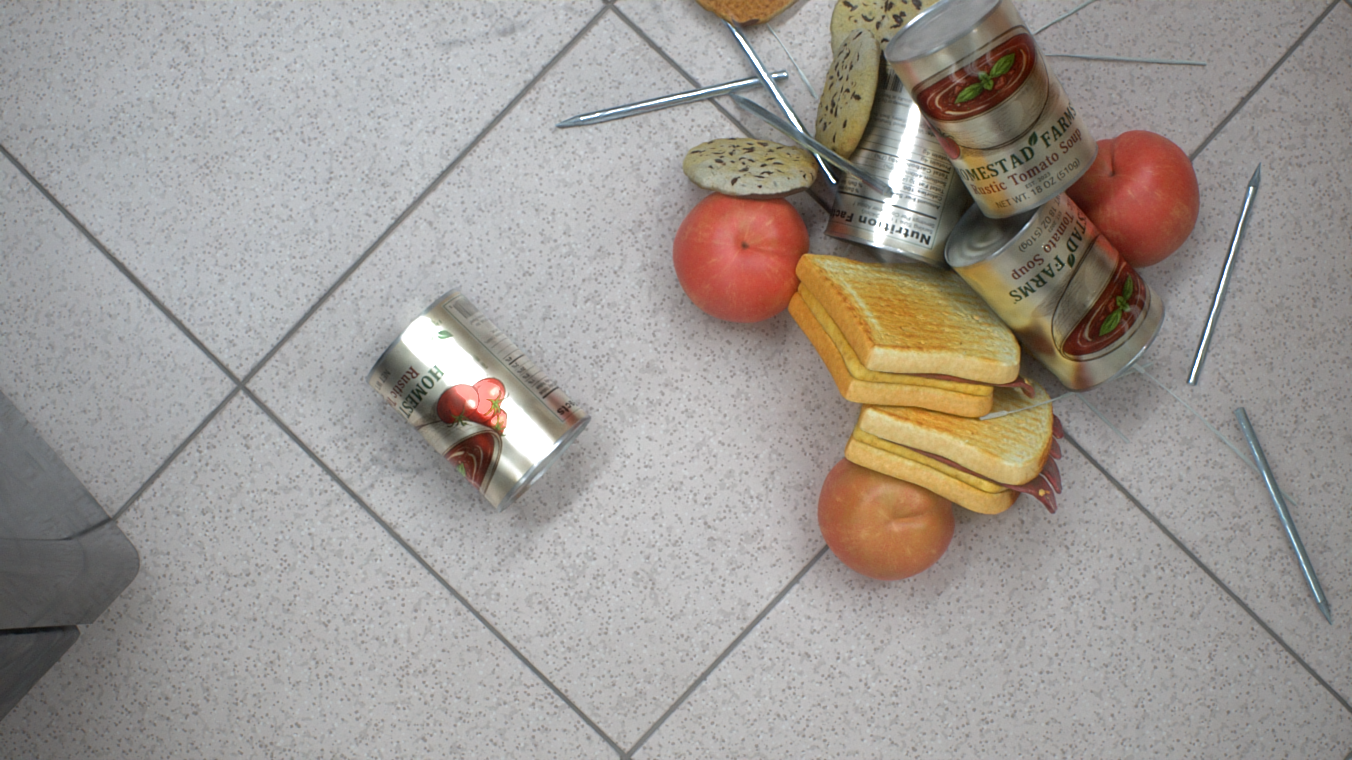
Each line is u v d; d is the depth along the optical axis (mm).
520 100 1665
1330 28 1669
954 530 1644
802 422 1649
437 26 1669
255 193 1660
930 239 1583
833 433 1648
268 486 1646
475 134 1663
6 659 1450
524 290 1656
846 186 1599
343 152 1663
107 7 1670
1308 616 1639
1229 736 1633
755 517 1644
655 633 1639
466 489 1646
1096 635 1638
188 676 1637
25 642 1461
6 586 1298
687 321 1654
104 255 1658
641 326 1654
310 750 1633
